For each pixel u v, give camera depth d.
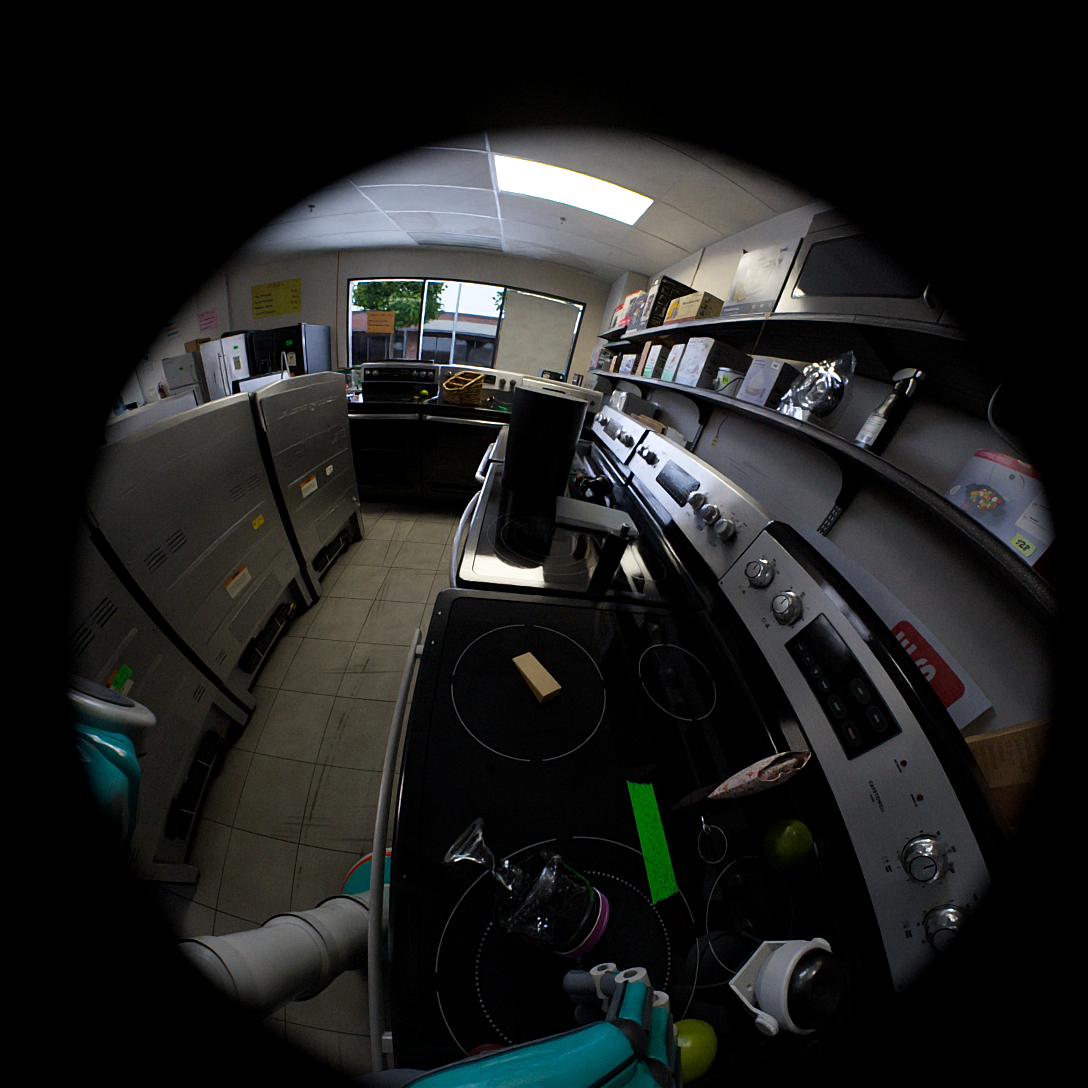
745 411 1.037
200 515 0.558
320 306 2.101
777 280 0.517
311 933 0.222
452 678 0.390
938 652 0.487
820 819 0.309
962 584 0.425
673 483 0.794
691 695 0.472
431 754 0.314
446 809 0.277
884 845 0.196
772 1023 0.107
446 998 0.145
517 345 3.259
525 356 3.400
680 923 0.233
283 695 1.036
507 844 0.268
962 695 0.403
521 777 0.324
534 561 0.623
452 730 0.341
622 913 0.237
